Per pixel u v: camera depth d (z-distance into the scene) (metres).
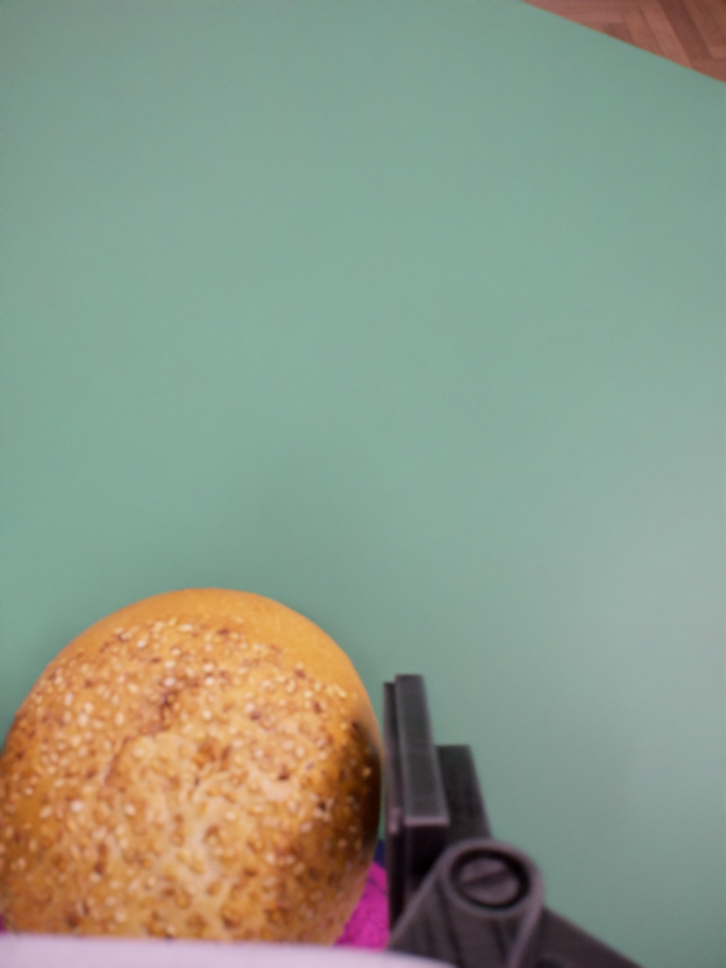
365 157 0.235
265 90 0.259
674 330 0.189
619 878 0.124
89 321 0.201
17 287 0.209
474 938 0.063
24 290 0.209
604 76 0.255
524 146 0.234
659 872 0.124
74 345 0.196
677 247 0.206
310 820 0.100
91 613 0.154
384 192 0.225
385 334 0.193
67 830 0.096
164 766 0.099
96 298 0.205
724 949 0.117
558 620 0.149
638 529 0.159
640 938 0.119
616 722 0.138
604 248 0.207
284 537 0.162
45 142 0.248
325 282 0.204
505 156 0.232
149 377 0.189
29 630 0.153
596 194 0.220
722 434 0.171
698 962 0.116
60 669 0.115
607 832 0.128
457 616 0.150
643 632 0.147
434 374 0.185
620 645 0.146
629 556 0.156
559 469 0.168
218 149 0.241
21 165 0.242
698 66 1.779
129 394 0.186
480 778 0.133
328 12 0.288
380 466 0.171
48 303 0.205
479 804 0.091
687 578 0.153
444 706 0.141
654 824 0.128
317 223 0.218
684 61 1.793
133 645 0.113
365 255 0.210
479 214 0.217
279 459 0.173
